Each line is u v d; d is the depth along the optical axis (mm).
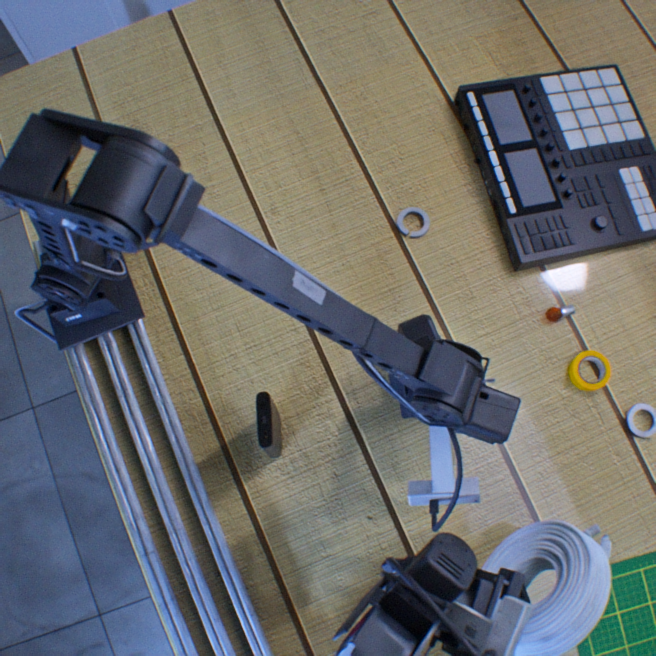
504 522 1007
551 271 1104
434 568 710
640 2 1240
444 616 646
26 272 2072
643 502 1009
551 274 1103
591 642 957
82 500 1897
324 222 1131
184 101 1195
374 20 1232
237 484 1028
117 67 1217
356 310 692
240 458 1038
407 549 1000
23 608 1822
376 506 1017
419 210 1121
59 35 2078
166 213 566
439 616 647
